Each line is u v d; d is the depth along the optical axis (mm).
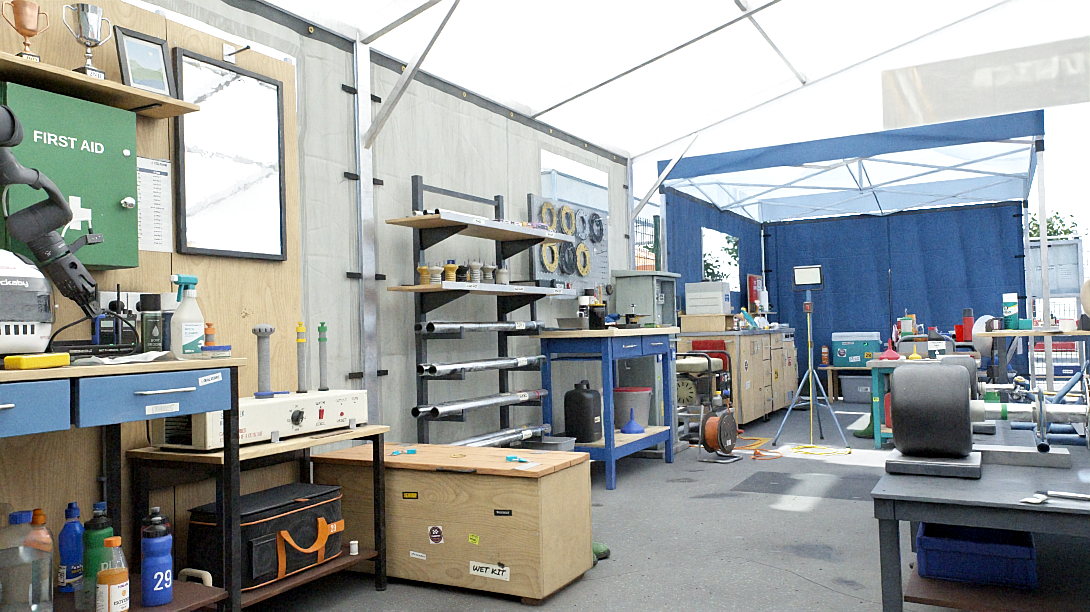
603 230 5730
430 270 3579
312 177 3439
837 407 8753
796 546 3389
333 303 3498
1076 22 5063
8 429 1721
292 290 3176
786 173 8674
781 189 9591
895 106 5535
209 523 2543
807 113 5807
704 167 6869
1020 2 5203
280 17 3294
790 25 4865
